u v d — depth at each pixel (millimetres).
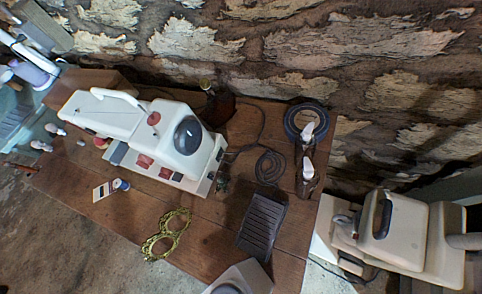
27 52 832
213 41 566
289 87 630
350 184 1167
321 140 547
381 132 698
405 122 615
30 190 1814
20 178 1921
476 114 491
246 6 441
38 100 861
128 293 1207
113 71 742
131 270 1263
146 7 569
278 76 620
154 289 1179
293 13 428
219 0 473
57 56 1098
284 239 468
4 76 833
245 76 677
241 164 582
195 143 397
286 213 492
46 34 765
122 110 422
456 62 415
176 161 398
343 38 434
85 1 636
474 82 435
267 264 454
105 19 661
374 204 568
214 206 546
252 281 315
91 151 766
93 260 1358
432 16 359
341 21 411
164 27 609
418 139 643
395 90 503
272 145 584
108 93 403
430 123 588
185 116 390
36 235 1572
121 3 575
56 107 773
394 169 895
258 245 455
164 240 539
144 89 854
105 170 704
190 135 373
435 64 435
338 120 695
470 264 595
